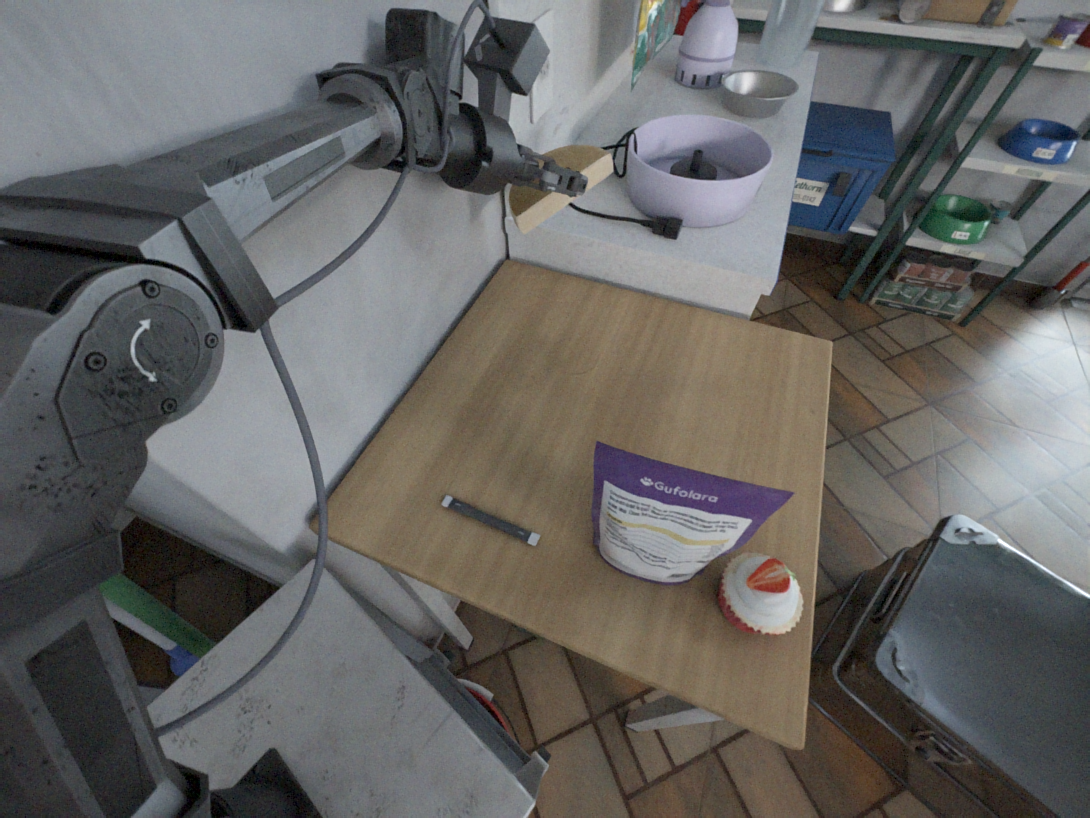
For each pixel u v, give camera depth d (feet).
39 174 0.749
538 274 2.364
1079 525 4.275
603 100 3.068
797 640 1.363
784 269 6.489
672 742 3.351
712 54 3.054
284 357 1.331
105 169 0.626
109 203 0.546
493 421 1.832
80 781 0.593
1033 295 6.029
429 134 1.200
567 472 1.696
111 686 0.612
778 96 3.025
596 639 1.370
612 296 2.260
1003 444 4.790
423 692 1.297
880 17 4.082
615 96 3.165
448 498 1.621
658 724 2.538
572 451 1.748
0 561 0.462
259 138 0.762
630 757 3.302
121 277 0.494
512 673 3.616
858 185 4.833
